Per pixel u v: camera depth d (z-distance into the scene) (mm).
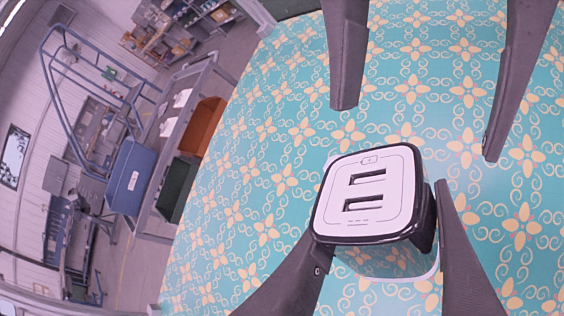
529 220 197
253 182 510
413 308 246
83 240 4331
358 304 291
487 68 307
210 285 458
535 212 194
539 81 235
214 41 3868
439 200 64
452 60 355
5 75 2081
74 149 1078
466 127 304
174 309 492
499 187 243
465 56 340
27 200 2929
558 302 112
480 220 245
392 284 279
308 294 64
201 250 519
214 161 626
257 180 505
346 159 80
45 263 3129
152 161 990
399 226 51
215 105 1415
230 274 441
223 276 449
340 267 333
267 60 690
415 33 425
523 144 236
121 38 4470
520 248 191
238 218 492
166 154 932
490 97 291
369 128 405
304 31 651
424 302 242
